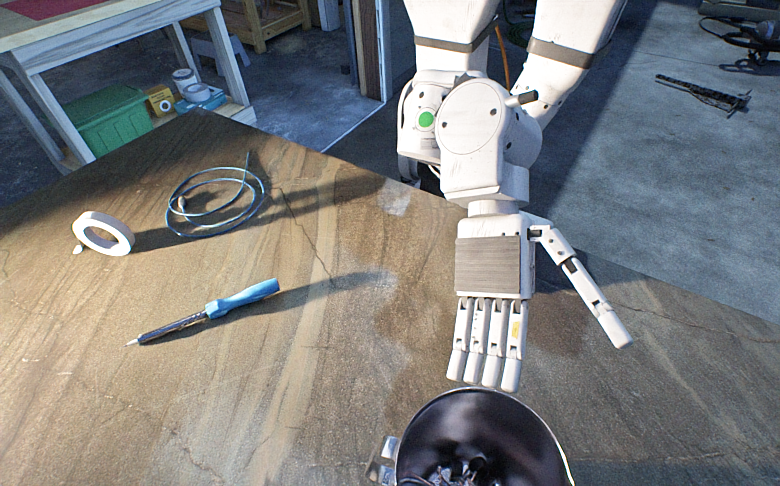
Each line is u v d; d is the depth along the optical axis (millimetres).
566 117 2535
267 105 2741
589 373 568
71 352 611
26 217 825
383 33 2420
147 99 2115
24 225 809
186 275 709
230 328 633
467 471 475
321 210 817
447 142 408
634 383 556
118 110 1831
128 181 899
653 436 509
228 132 1029
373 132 2474
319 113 2649
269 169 916
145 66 3230
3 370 594
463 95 400
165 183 891
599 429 516
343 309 652
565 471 330
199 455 508
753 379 556
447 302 656
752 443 501
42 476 496
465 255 429
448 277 691
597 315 351
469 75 420
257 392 561
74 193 875
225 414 542
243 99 2225
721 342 595
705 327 613
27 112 1763
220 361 595
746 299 1578
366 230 774
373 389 560
